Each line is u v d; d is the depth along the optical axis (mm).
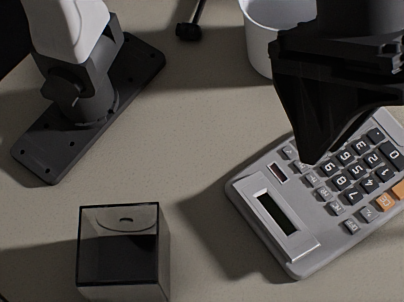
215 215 766
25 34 1286
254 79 838
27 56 887
